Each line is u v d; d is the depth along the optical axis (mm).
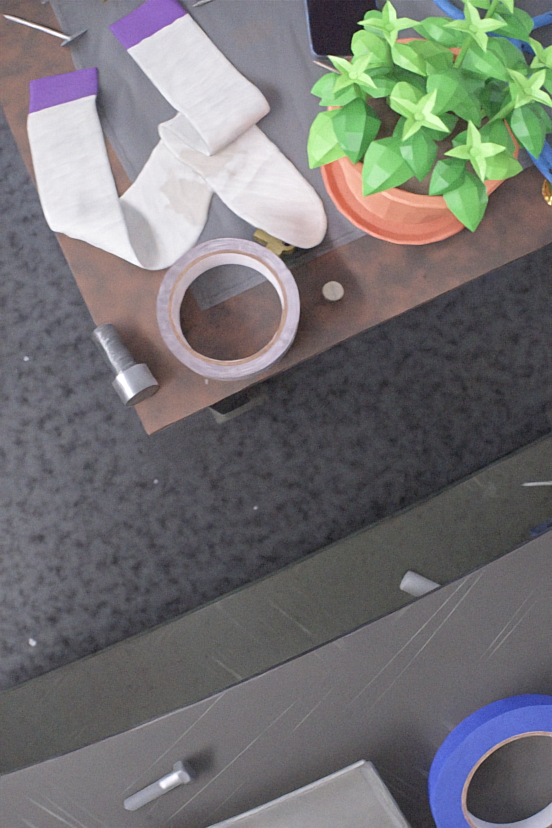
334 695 470
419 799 467
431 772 462
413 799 467
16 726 1062
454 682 470
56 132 658
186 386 657
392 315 659
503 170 466
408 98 445
